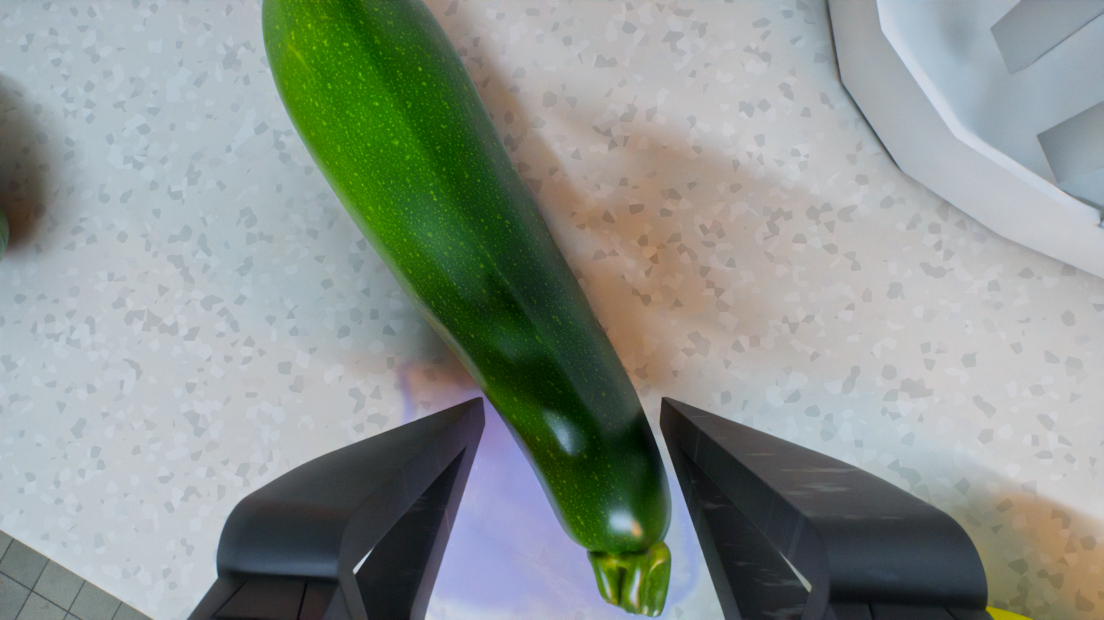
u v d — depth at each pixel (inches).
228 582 2.78
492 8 6.68
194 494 6.46
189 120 6.85
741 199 6.27
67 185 6.89
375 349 6.44
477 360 4.89
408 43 4.60
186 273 6.69
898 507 2.71
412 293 5.01
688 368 6.16
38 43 7.08
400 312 6.45
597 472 4.67
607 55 6.53
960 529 2.53
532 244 4.86
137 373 6.63
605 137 6.45
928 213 6.11
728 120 6.36
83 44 7.03
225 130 6.80
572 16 6.60
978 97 6.02
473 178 4.69
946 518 2.59
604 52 6.53
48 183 6.91
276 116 6.77
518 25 6.64
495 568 6.07
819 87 6.31
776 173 6.27
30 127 6.99
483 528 6.11
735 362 6.13
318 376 6.46
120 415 6.60
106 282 6.75
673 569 6.00
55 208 6.88
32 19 7.11
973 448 5.88
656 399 6.16
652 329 6.23
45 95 7.01
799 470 3.28
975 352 5.95
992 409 5.90
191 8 6.97
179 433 6.53
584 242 6.36
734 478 3.59
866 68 5.62
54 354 6.72
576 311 4.92
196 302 6.65
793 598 3.68
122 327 6.69
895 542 2.51
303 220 6.63
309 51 4.48
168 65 6.93
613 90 6.48
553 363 4.68
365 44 4.44
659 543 5.05
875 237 6.13
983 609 2.44
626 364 6.22
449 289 4.72
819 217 6.19
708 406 6.11
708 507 4.34
